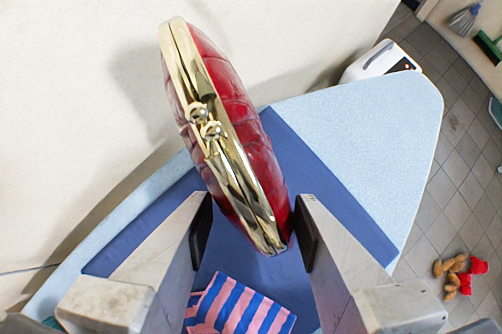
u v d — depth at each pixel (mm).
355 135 310
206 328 260
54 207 328
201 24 272
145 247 54
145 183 311
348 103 319
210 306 259
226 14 285
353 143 308
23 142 196
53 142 237
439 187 1141
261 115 317
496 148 1161
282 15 368
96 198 420
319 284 62
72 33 159
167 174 311
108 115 284
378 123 312
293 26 423
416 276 1064
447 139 1187
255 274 281
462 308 1002
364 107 317
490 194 1113
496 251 1045
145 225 297
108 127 302
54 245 410
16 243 291
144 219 299
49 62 161
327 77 916
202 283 282
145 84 292
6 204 224
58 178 290
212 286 277
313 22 458
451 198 1126
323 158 306
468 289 949
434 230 1102
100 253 292
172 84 63
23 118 177
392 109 315
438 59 1286
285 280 279
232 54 376
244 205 60
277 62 514
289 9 365
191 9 240
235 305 261
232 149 56
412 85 321
